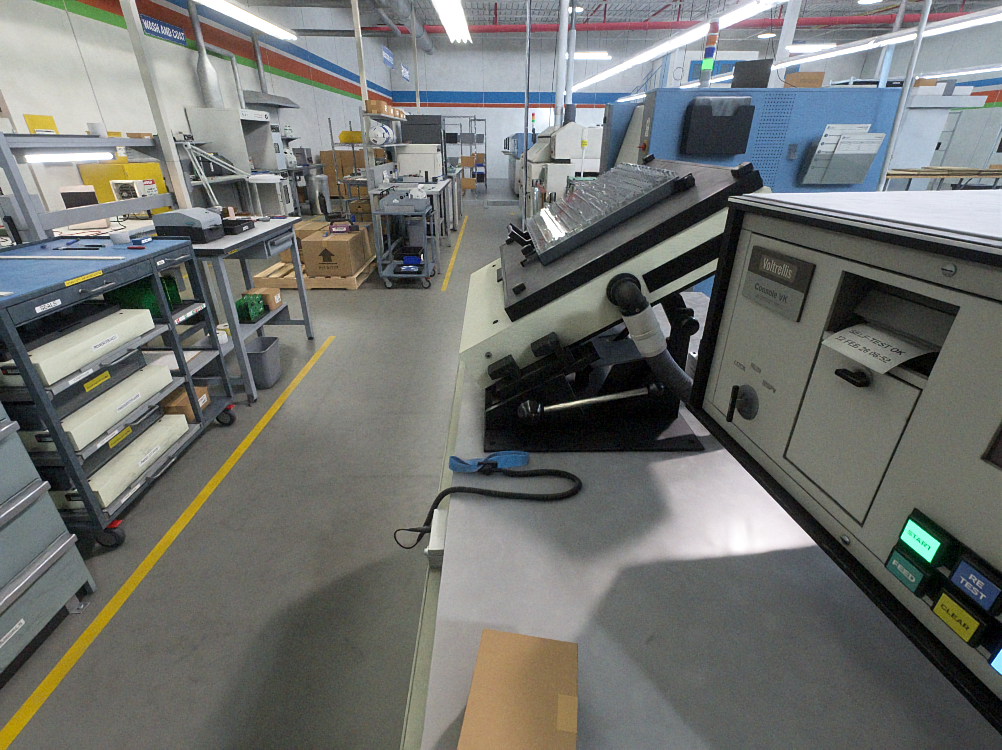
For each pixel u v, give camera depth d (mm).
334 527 1901
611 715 414
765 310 466
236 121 6746
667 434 796
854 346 358
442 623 490
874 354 343
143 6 5933
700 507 647
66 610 1549
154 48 6111
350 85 14527
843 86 2392
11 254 1893
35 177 4525
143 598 1610
